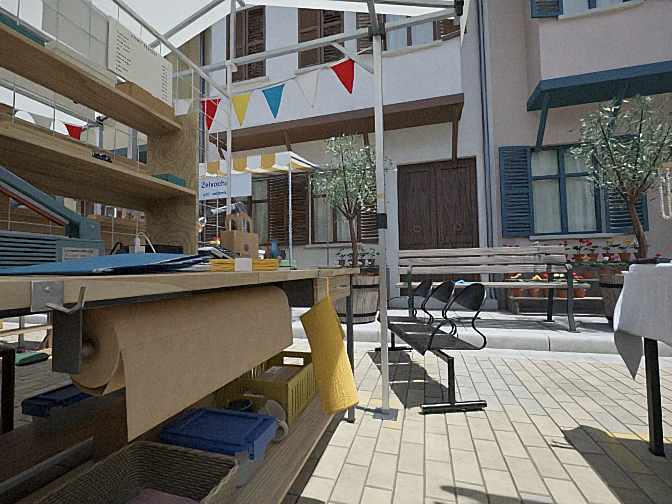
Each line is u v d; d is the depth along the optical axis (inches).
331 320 36.84
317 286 40.83
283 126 197.75
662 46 144.60
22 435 43.24
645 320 46.78
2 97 96.04
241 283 21.84
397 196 201.81
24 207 39.81
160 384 16.91
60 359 14.69
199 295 23.00
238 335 24.26
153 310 17.99
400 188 201.74
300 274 32.24
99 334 15.52
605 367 86.14
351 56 66.39
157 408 16.56
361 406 64.87
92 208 279.66
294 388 45.05
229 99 72.74
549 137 175.39
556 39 157.30
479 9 185.09
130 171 34.59
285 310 32.81
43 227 37.84
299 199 214.81
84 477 26.75
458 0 58.86
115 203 41.99
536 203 182.30
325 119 189.84
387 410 60.46
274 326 29.96
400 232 200.52
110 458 29.04
